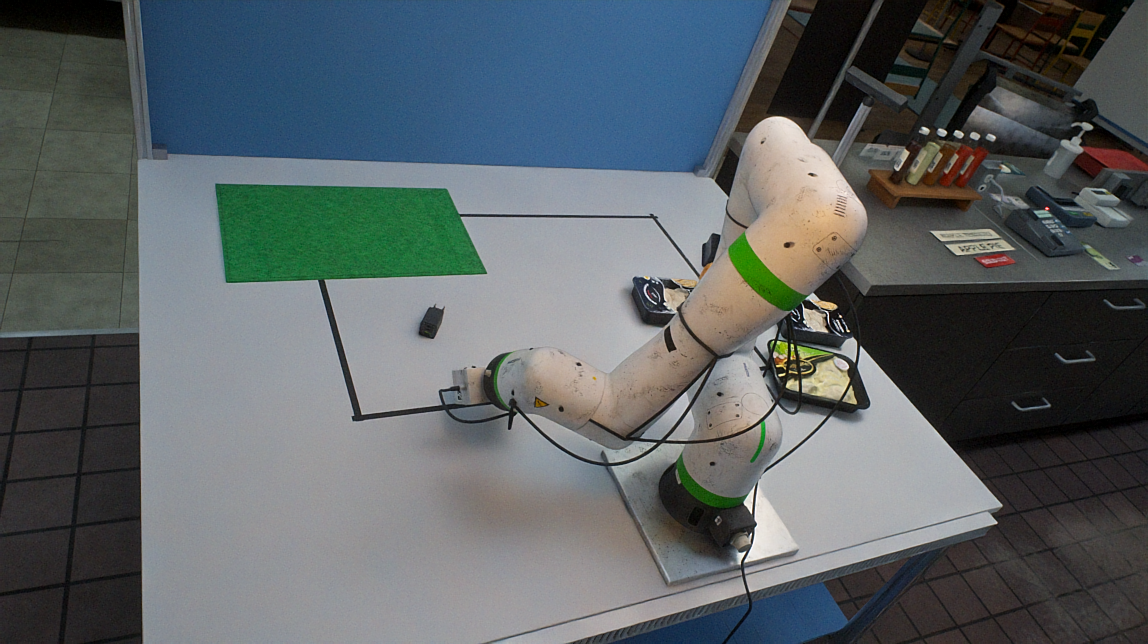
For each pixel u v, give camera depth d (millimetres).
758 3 2103
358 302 1565
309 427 1299
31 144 2961
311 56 1744
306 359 1412
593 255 1928
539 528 1271
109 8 3951
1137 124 4733
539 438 1420
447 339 1553
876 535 1465
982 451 3119
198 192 1693
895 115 6123
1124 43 4778
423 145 2007
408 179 1962
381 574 1135
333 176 1882
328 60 1764
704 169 2417
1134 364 3024
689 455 1299
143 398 1253
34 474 1971
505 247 1851
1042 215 2585
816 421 1673
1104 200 2828
